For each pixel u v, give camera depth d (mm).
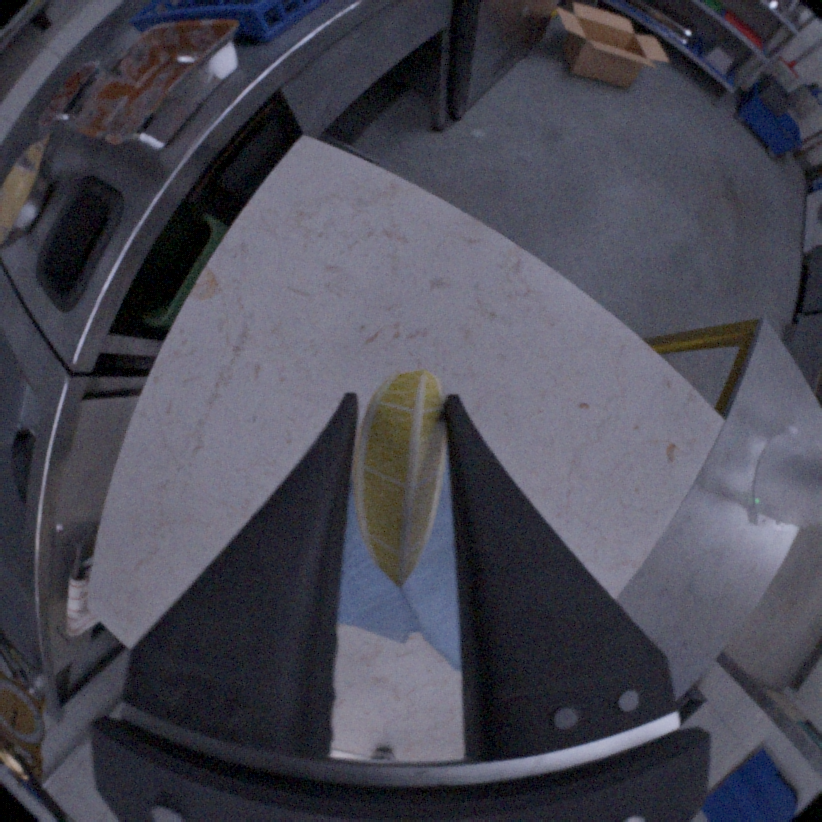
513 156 1263
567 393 404
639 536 412
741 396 439
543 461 409
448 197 1282
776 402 437
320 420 413
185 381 414
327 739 53
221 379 413
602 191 1260
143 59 358
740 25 472
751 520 449
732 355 1283
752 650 1372
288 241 401
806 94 547
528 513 79
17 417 748
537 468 410
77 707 754
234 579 62
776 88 734
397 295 403
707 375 1293
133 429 420
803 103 642
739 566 455
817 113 609
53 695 548
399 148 1273
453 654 388
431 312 403
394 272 401
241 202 1260
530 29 900
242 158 1142
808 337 1031
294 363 410
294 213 399
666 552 456
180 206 688
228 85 406
